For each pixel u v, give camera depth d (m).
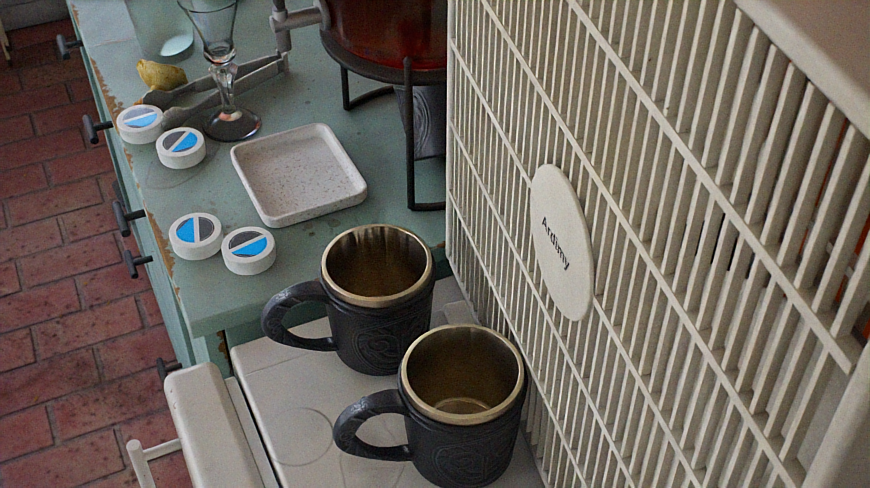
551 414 0.725
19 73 2.698
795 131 0.359
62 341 2.015
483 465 0.770
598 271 0.578
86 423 1.872
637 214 0.514
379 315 0.815
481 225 0.815
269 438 0.833
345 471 0.810
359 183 1.022
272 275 0.941
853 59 0.334
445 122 0.979
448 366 0.810
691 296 0.469
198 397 0.869
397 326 0.830
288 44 0.922
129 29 1.249
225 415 0.855
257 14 1.273
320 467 0.813
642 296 0.523
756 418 0.431
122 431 1.857
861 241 0.744
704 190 0.440
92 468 1.801
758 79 0.386
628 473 0.594
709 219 0.435
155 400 1.910
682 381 0.496
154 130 1.079
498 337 0.777
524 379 0.759
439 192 1.025
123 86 1.161
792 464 0.414
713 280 0.444
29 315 2.067
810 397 0.385
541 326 0.719
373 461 0.816
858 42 0.341
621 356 0.574
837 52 0.337
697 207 0.446
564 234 0.608
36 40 2.811
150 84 1.125
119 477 1.786
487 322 0.861
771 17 0.358
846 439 0.366
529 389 0.773
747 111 0.396
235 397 0.884
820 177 0.357
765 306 0.404
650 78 0.471
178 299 0.922
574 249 0.597
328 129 1.075
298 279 0.937
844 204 0.495
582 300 0.602
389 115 1.119
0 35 2.649
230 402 0.870
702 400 0.486
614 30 0.494
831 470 0.380
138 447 0.868
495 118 0.714
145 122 1.082
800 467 0.413
